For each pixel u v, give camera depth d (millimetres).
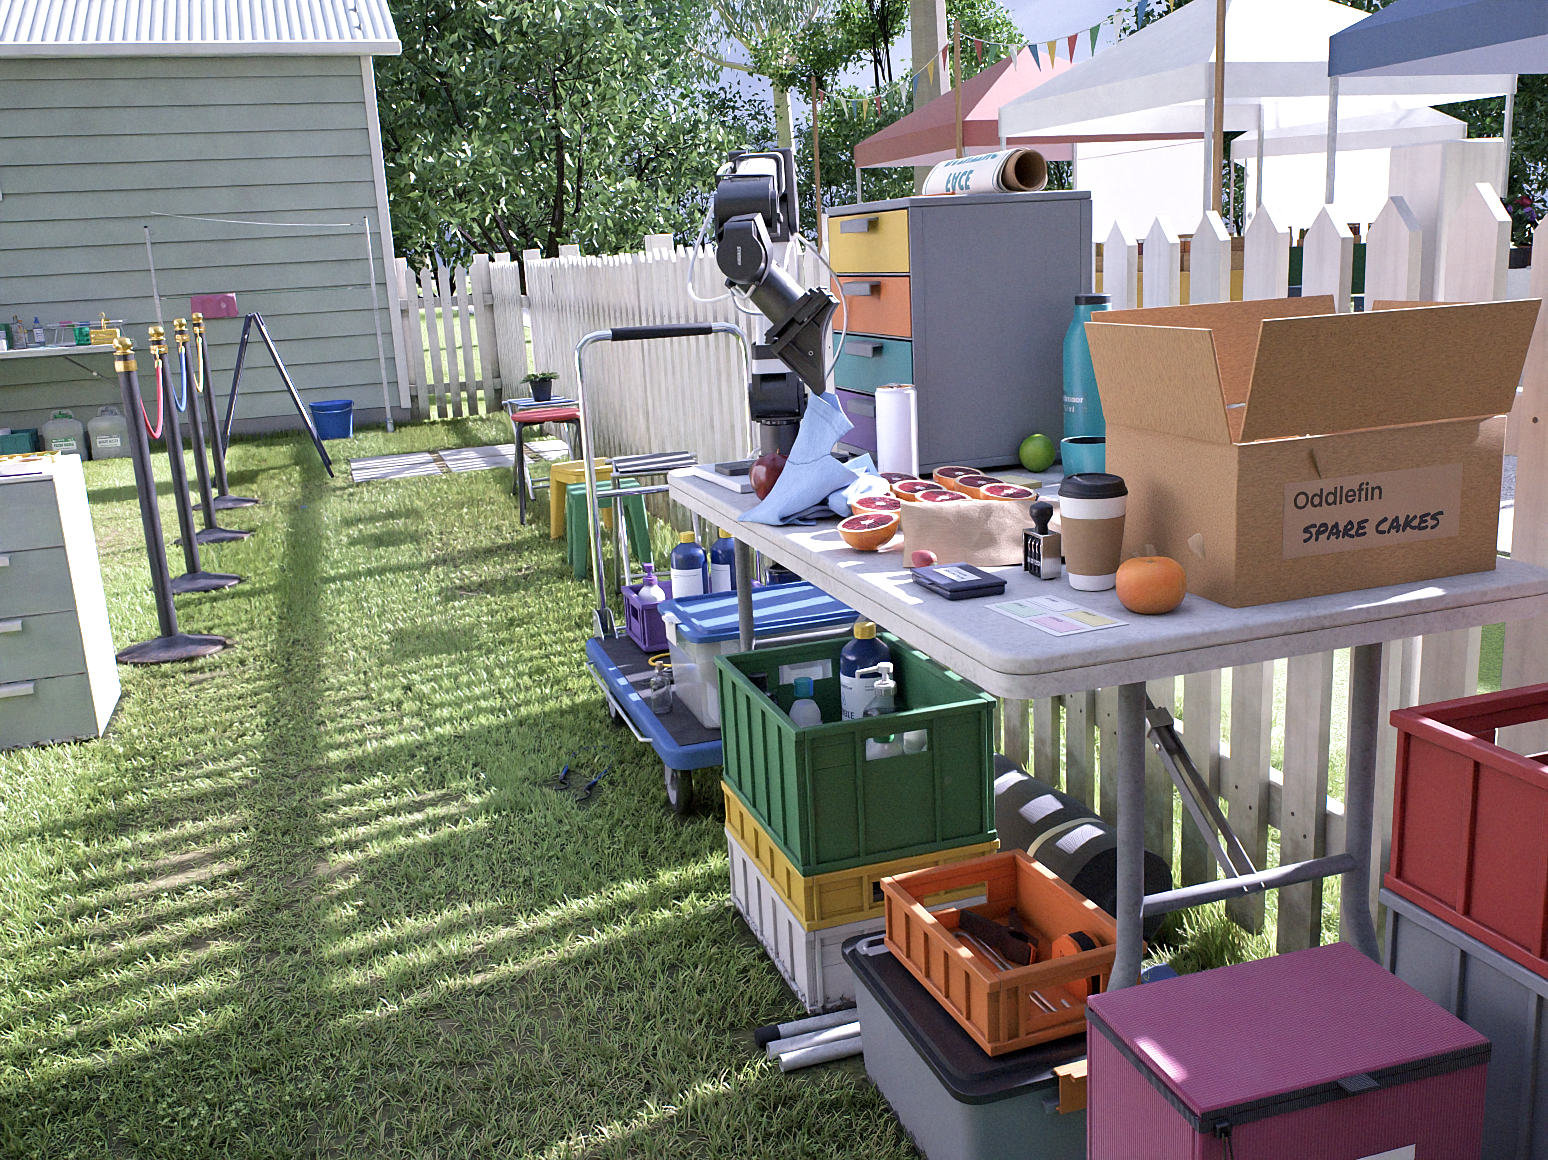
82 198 8622
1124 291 2127
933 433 2005
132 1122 1787
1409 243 1568
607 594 4472
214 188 8845
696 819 2629
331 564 5133
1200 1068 986
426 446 8438
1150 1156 1016
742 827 2187
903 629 1354
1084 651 1165
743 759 2143
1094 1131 1102
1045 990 1610
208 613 4482
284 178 8953
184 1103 1834
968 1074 1469
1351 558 1283
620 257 5510
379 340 9102
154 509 3966
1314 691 1819
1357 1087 958
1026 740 2661
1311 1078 968
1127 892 1315
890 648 2260
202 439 5695
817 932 1915
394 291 9303
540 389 6262
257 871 2539
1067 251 2011
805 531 1700
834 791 1886
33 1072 1926
